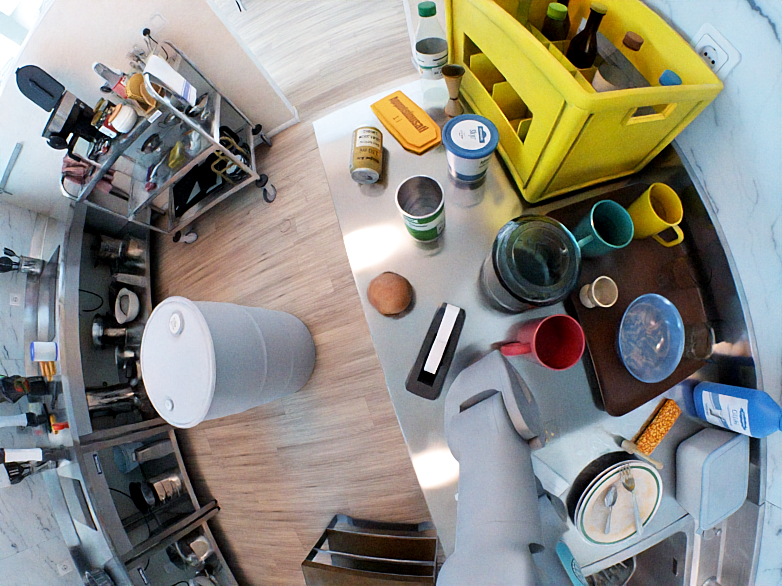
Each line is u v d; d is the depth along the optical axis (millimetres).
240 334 876
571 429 400
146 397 1449
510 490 156
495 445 192
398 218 506
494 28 269
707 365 344
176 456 1346
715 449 252
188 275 1707
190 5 644
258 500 1409
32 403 827
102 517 710
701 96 175
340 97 1612
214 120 1069
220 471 1487
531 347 356
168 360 760
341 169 545
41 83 453
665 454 345
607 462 375
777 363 201
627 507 335
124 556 699
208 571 1217
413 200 462
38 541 509
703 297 353
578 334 344
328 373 1401
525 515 139
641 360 367
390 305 423
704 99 180
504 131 418
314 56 1746
